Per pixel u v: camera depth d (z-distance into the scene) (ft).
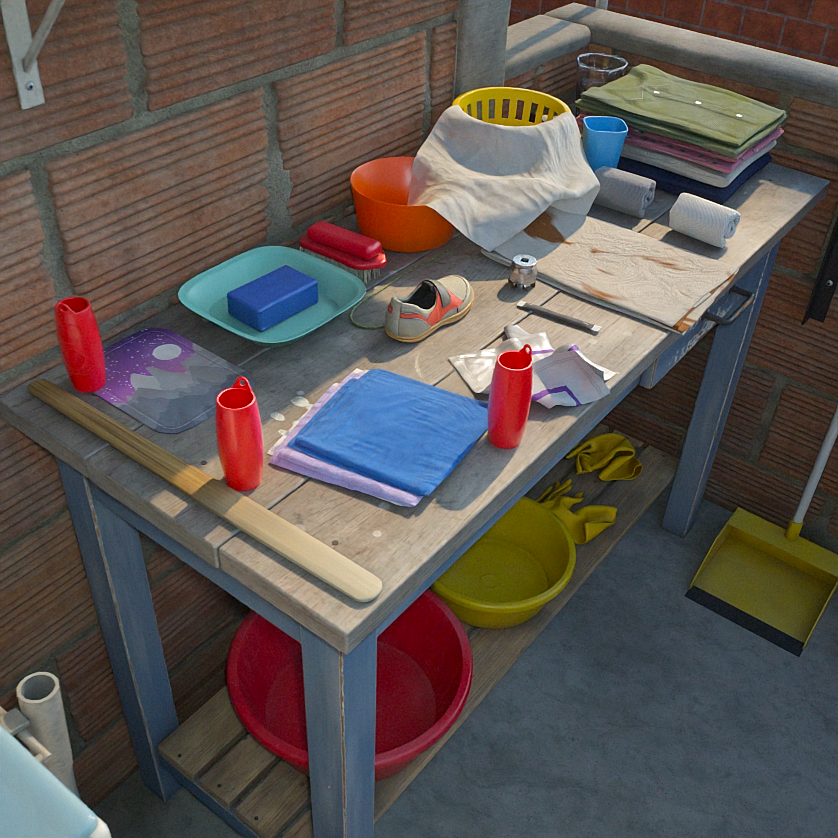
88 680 4.415
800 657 5.856
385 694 4.872
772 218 4.714
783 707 5.562
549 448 3.257
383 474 3.013
